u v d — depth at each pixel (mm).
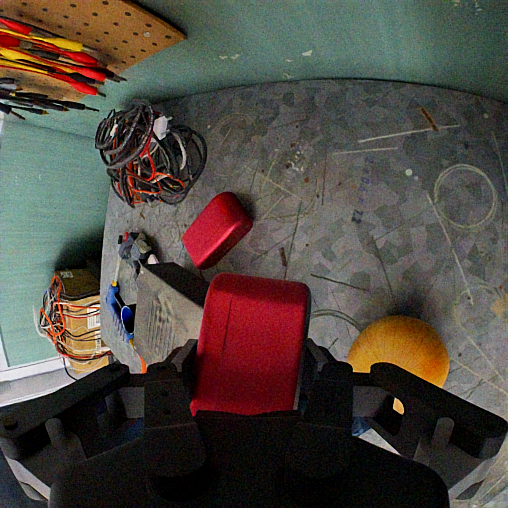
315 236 256
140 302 331
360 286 231
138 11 138
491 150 152
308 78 249
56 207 824
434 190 188
